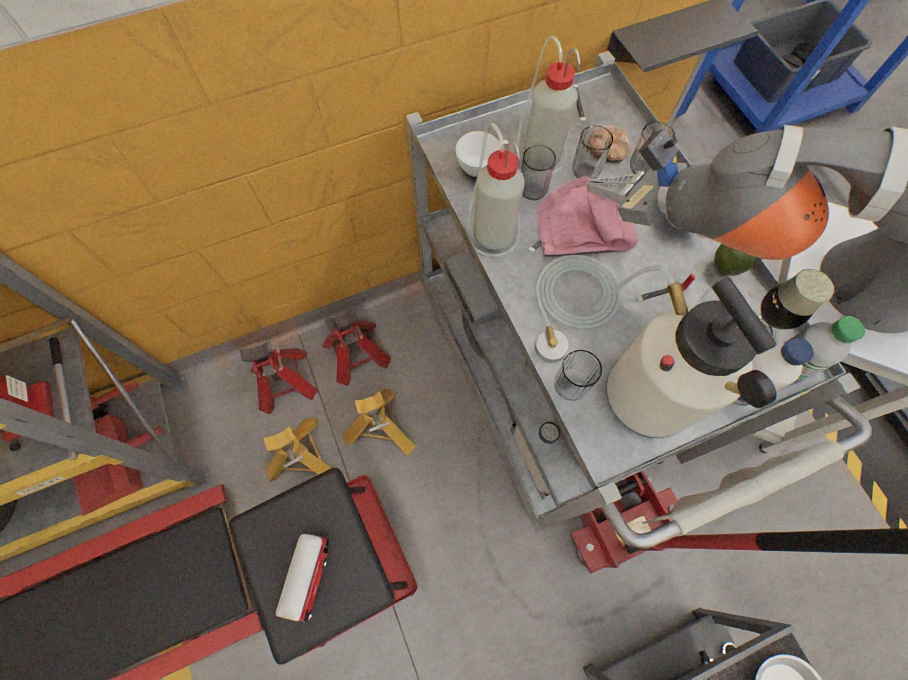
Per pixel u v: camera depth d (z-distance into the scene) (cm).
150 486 165.0
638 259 107.9
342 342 170.8
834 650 157.6
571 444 92.6
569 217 108.1
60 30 83.4
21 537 159.3
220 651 157.1
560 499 122.2
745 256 100.2
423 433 181.5
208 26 91.7
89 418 130.1
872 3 262.6
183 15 88.6
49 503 163.0
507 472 176.7
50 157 100.8
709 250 108.8
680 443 93.9
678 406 77.1
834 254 121.0
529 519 171.1
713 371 70.7
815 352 86.3
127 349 156.3
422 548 167.8
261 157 120.7
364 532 129.5
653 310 103.6
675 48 127.6
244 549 127.4
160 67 94.5
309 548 117.5
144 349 167.7
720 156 72.7
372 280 186.8
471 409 184.7
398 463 177.7
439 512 171.9
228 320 172.5
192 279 147.8
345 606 122.8
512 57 124.6
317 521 129.8
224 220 133.2
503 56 123.3
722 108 236.6
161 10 86.7
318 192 137.9
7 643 148.0
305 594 114.5
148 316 154.2
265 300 171.0
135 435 170.9
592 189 98.5
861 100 227.3
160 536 158.6
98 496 163.5
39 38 83.2
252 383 188.0
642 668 145.3
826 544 77.7
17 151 97.3
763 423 118.3
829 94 223.7
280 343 193.8
